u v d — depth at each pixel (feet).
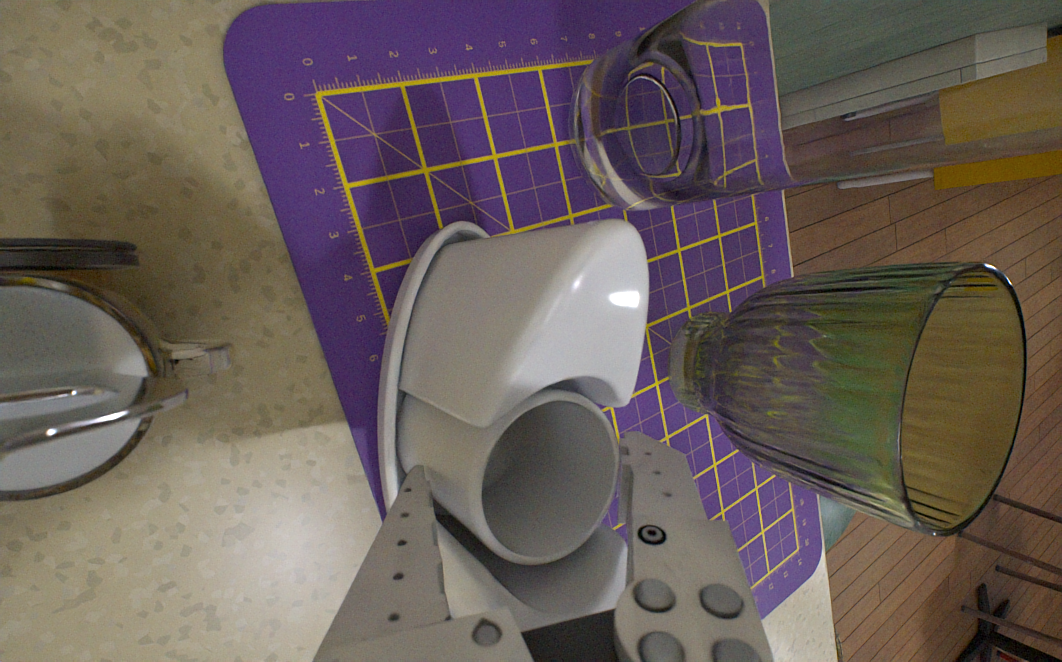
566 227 0.378
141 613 0.486
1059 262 9.631
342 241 0.534
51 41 0.418
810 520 1.000
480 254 0.458
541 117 0.632
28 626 0.447
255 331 0.510
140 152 0.453
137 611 0.484
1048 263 9.377
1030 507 8.787
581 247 0.342
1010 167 4.674
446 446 0.445
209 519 0.506
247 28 0.476
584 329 0.368
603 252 0.342
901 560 7.721
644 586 0.278
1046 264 9.336
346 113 0.524
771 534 0.943
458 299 0.453
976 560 9.084
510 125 0.613
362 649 0.263
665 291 0.759
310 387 0.540
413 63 0.551
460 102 0.581
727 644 0.246
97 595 0.468
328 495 0.559
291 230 0.510
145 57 0.448
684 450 0.811
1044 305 9.477
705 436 0.831
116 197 0.448
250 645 0.535
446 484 0.441
